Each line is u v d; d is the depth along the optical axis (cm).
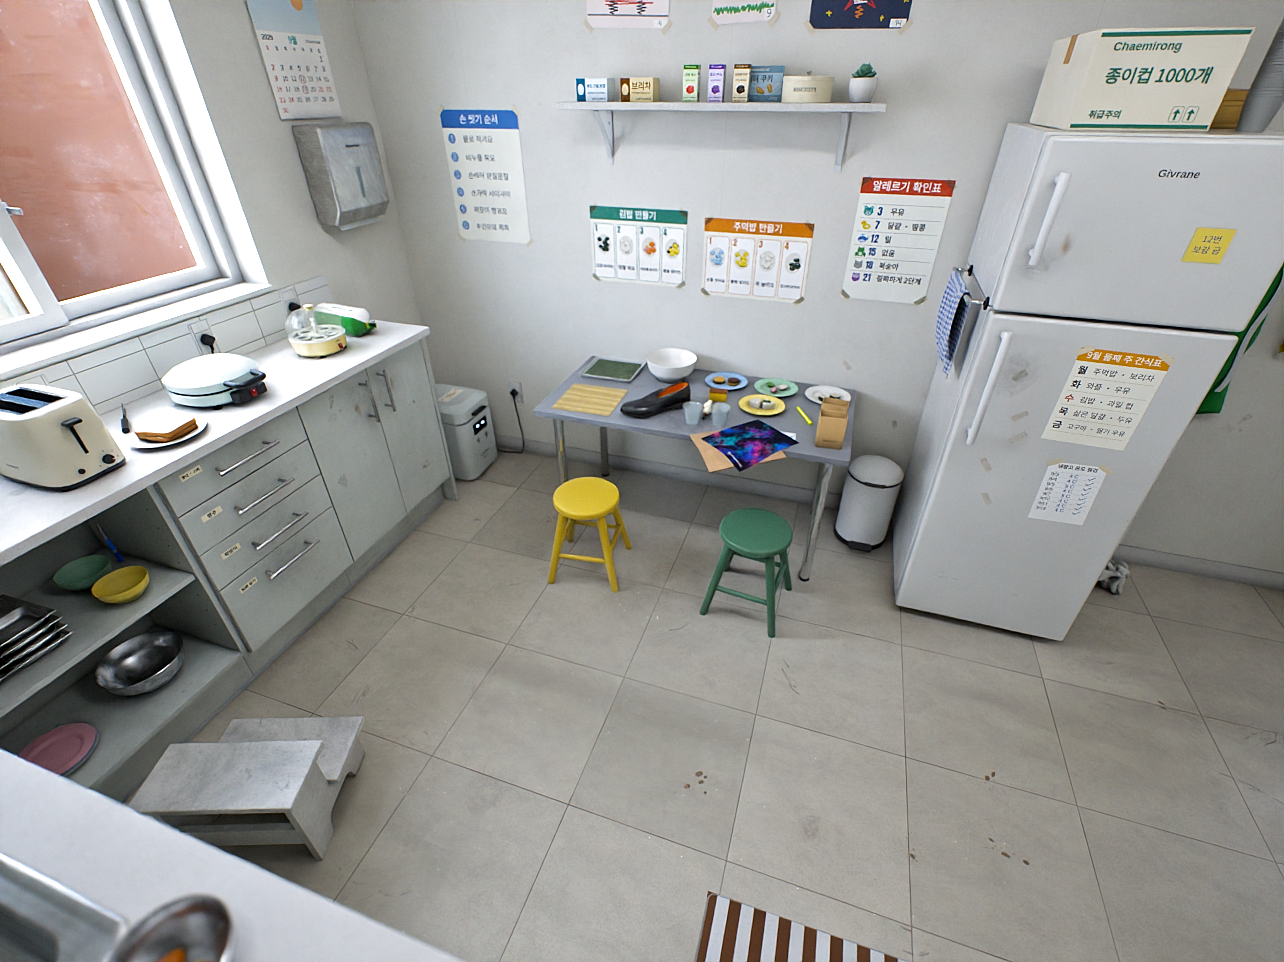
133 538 169.0
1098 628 216.5
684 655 206.5
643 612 223.6
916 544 204.1
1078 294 150.0
